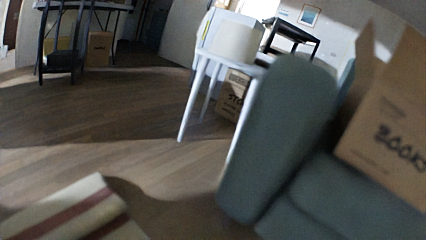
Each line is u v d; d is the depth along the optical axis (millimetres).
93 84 1125
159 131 961
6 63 672
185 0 2183
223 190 456
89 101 917
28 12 520
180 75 2079
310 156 407
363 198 301
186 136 1020
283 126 329
